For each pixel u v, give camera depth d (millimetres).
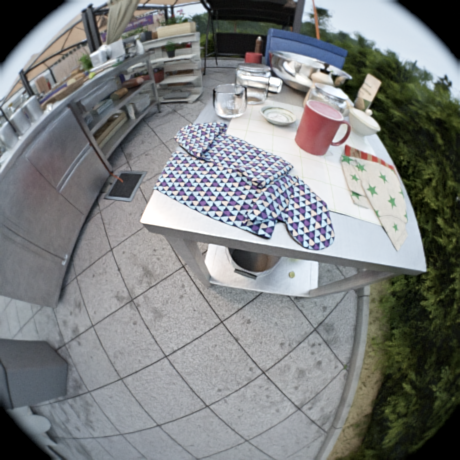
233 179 274
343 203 271
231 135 332
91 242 1062
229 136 330
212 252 859
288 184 272
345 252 236
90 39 813
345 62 1287
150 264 1022
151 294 947
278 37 434
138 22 1770
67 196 832
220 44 2121
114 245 1062
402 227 255
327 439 474
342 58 430
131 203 1205
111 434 443
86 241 1063
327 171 302
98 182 1124
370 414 519
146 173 1333
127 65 887
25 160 415
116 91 1081
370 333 840
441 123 393
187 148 303
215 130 328
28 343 466
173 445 498
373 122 324
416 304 653
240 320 909
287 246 238
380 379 665
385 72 752
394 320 809
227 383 749
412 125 656
